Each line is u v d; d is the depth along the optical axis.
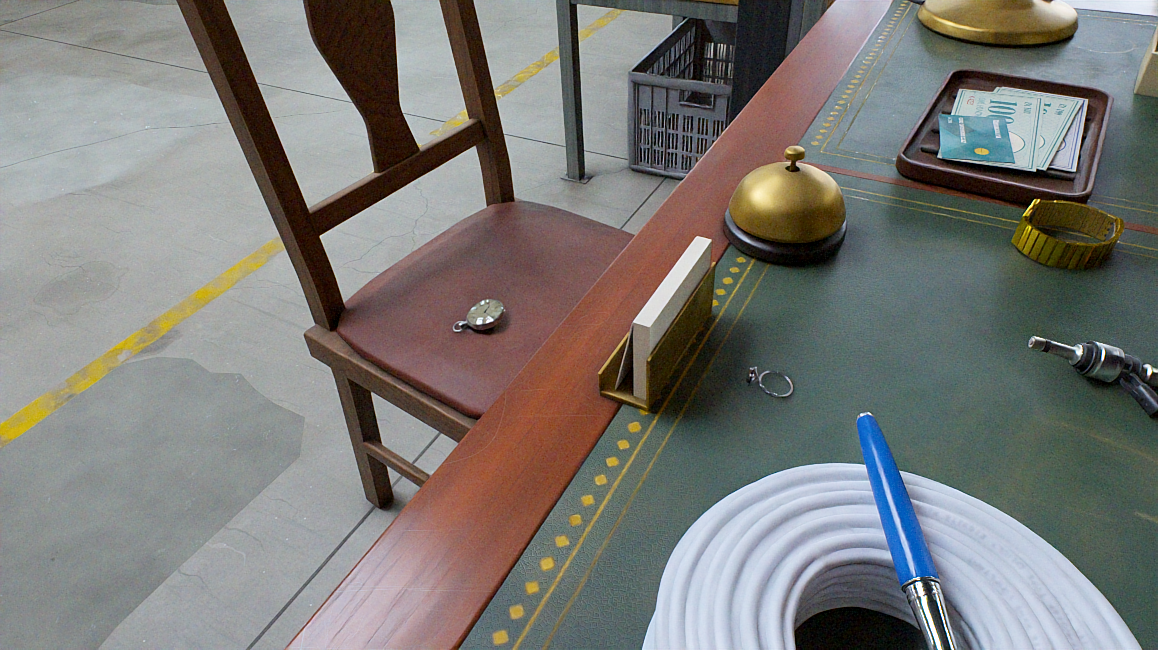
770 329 0.475
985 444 0.396
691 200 0.600
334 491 1.359
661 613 0.276
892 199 0.587
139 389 1.593
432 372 0.923
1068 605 0.269
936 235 0.547
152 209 2.185
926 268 0.517
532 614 0.335
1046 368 0.437
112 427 1.510
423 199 2.153
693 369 0.451
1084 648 0.258
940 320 0.474
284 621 1.168
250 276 1.898
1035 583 0.274
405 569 0.355
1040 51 0.801
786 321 0.481
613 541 0.362
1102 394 0.419
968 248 0.532
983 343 0.456
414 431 1.463
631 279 0.523
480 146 1.187
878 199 0.588
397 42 3.184
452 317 0.993
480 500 0.384
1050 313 0.474
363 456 1.225
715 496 0.379
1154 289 0.487
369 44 0.969
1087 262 0.503
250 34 3.359
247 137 0.869
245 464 1.418
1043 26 0.808
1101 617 0.262
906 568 0.270
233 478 1.393
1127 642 0.253
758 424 0.415
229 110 0.860
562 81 2.011
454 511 0.379
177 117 2.687
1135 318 0.467
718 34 2.417
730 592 0.277
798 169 0.563
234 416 1.517
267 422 1.500
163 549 1.280
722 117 1.991
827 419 0.415
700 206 0.593
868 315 0.481
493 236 1.140
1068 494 0.370
